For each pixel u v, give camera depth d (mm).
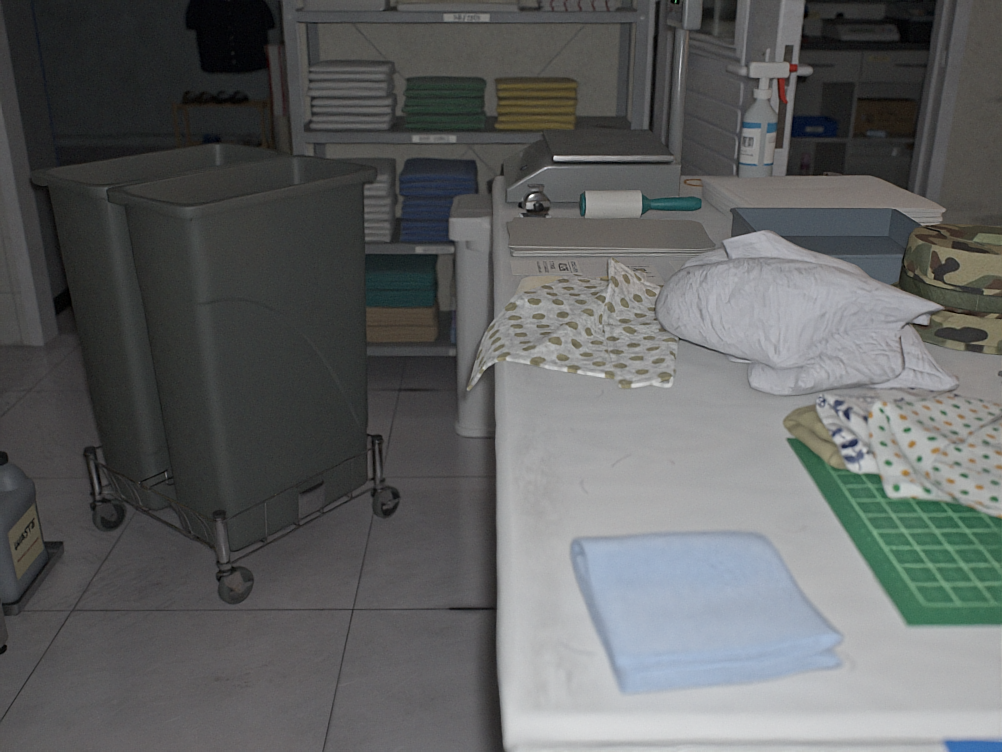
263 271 1989
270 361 2072
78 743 1776
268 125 7028
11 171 3392
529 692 641
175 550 2363
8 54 3363
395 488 2496
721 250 1221
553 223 1746
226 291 1934
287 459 2181
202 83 6917
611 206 1805
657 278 1483
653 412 1042
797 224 1705
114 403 2229
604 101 3330
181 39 6807
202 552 2355
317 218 2066
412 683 1927
